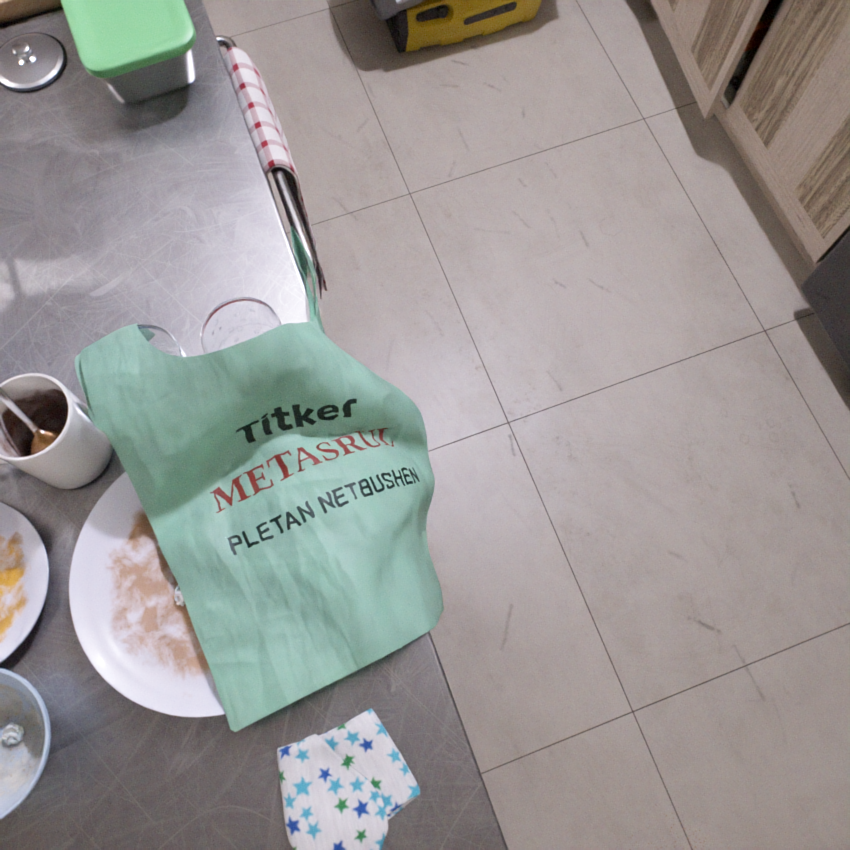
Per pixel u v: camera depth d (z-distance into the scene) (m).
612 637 1.453
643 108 1.853
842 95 1.368
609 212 1.759
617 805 1.359
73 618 0.659
